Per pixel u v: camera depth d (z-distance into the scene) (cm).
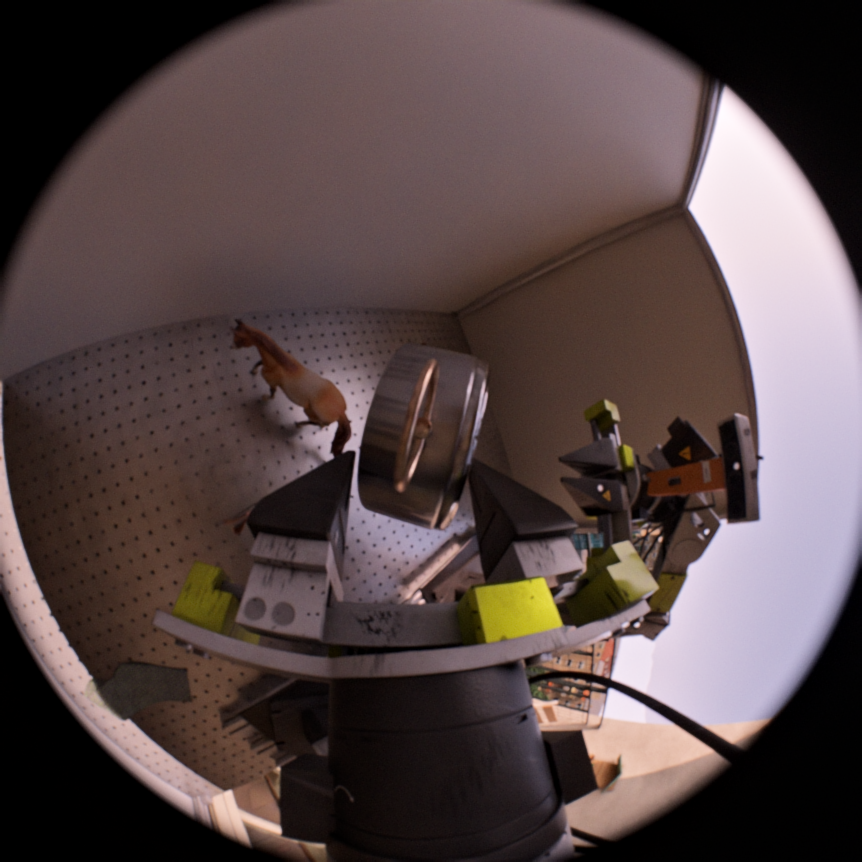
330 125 11.4
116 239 8.5
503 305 67.3
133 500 19.0
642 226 34.7
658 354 43.7
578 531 67.9
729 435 11.8
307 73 5.5
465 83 9.2
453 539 57.5
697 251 28.3
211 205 13.6
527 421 73.3
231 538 27.9
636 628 22.3
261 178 14.0
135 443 20.5
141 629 13.8
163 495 22.4
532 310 62.3
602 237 42.0
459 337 76.6
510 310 66.5
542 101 10.7
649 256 37.2
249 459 32.4
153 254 13.7
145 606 15.7
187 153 7.0
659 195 24.4
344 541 9.1
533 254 48.8
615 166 19.5
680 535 17.6
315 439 40.6
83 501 13.0
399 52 5.5
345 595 37.3
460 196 26.5
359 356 49.9
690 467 15.3
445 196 26.0
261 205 17.3
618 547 7.2
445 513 10.4
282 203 18.4
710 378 35.7
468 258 45.2
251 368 34.7
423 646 5.1
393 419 9.8
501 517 8.3
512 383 73.2
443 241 37.1
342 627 5.1
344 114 10.7
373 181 20.4
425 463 9.7
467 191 25.7
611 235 40.1
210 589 5.2
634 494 18.0
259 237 21.6
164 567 19.8
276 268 28.6
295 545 6.1
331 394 30.8
